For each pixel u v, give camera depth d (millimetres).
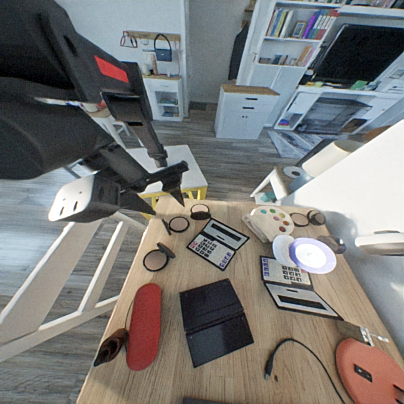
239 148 2165
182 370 252
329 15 1558
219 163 1856
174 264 373
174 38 1937
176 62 2182
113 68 184
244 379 249
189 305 301
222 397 235
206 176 1656
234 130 2242
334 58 1908
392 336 308
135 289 331
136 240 1079
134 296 321
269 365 256
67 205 104
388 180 349
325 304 299
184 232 438
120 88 202
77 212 96
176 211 491
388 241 196
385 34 1686
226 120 2082
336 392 244
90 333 727
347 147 631
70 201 105
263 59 1945
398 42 1737
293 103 2264
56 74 95
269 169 1821
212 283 342
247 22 2496
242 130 2242
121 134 2279
